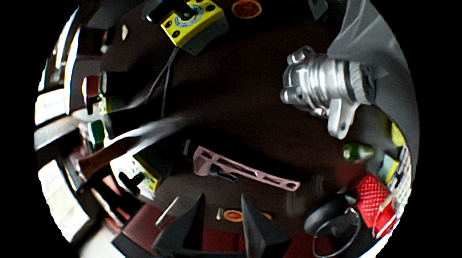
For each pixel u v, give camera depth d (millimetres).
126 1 329
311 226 194
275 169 239
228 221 321
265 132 221
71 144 892
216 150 242
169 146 272
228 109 222
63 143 670
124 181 176
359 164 189
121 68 238
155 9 72
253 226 74
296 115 200
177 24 123
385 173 127
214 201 299
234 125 228
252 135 227
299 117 200
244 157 243
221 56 195
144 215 585
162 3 69
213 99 221
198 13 114
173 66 215
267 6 142
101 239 800
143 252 338
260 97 205
